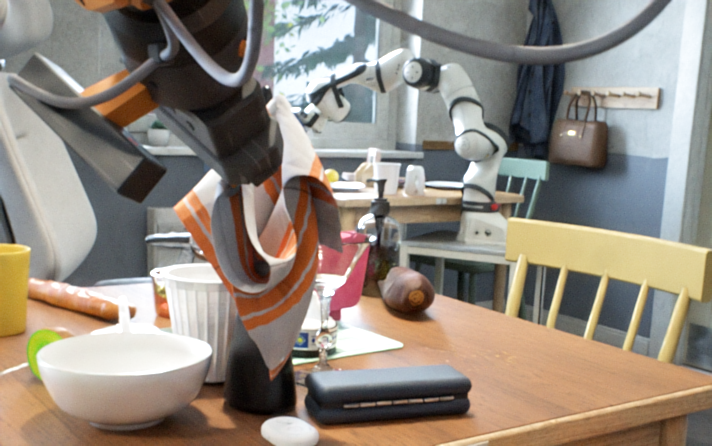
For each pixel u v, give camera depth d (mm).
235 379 872
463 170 4478
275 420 818
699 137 3847
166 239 2199
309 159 778
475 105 3152
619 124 4133
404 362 1071
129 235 3541
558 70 4362
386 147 4366
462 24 4312
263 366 856
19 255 1086
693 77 3795
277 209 784
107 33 3357
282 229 778
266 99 824
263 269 803
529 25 4532
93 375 757
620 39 355
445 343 1169
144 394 772
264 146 673
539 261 1602
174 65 584
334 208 792
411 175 3203
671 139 3901
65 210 2006
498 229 3156
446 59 4293
